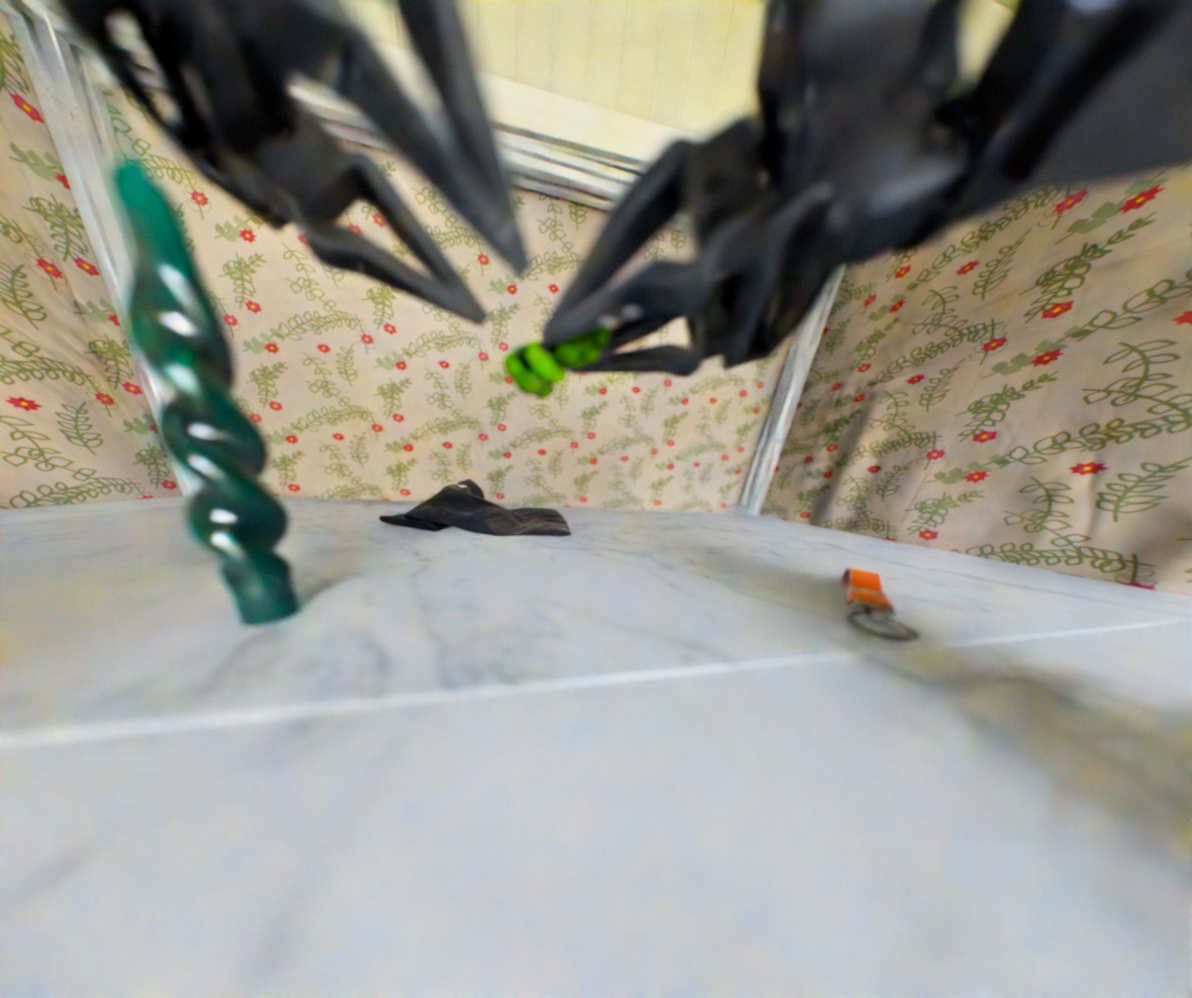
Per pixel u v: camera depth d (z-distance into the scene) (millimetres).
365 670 114
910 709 114
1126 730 110
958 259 450
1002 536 400
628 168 691
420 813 70
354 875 59
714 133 79
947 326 460
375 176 113
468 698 106
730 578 251
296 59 61
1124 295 326
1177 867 69
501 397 607
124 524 303
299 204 105
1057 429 363
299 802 71
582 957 51
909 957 53
